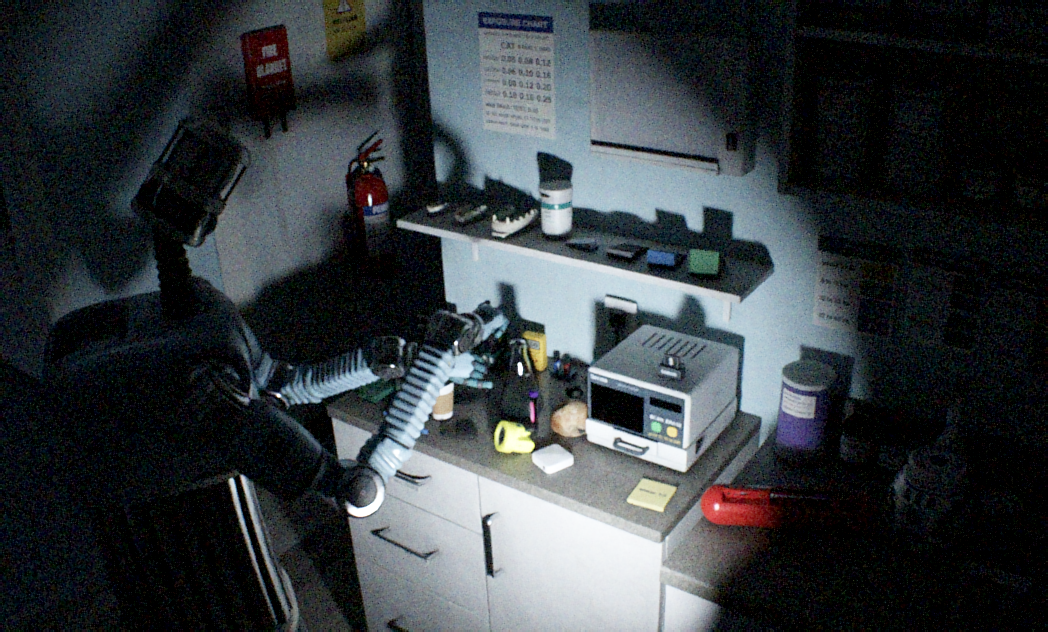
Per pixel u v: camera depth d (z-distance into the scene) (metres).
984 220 1.494
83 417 1.483
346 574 3.058
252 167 3.223
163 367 1.513
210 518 1.677
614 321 2.233
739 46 1.773
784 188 1.688
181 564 1.688
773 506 1.727
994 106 1.588
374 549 2.410
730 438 2.071
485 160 2.334
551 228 2.147
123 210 2.837
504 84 2.208
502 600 2.177
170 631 1.737
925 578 1.608
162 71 2.834
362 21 3.479
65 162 2.632
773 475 1.921
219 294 1.701
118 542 1.631
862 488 1.861
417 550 2.298
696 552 1.718
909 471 1.639
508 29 2.142
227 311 1.643
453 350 1.684
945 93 1.518
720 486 1.768
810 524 1.721
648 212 2.118
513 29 2.134
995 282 1.715
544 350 2.365
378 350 1.857
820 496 1.725
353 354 1.908
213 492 1.686
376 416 2.218
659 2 1.904
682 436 1.911
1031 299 1.679
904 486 1.632
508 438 2.022
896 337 1.880
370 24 3.523
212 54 2.957
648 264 2.002
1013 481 1.815
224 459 1.491
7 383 4.322
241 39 3.041
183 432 1.571
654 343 2.078
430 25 2.271
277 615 1.852
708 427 2.001
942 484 1.587
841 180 1.668
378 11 3.541
